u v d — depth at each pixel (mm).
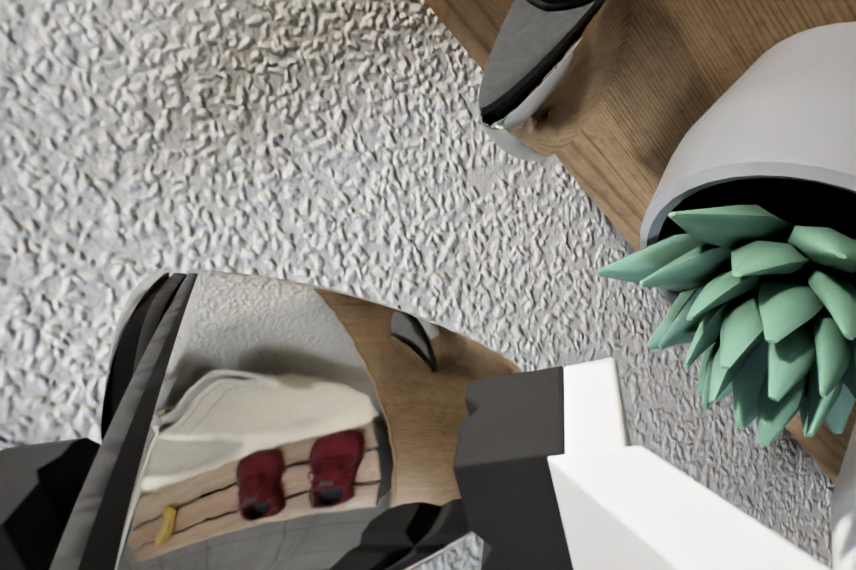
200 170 257
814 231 192
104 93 243
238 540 78
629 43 265
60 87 236
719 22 245
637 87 277
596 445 72
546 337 331
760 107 206
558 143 256
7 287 223
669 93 273
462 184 315
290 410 95
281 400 96
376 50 300
